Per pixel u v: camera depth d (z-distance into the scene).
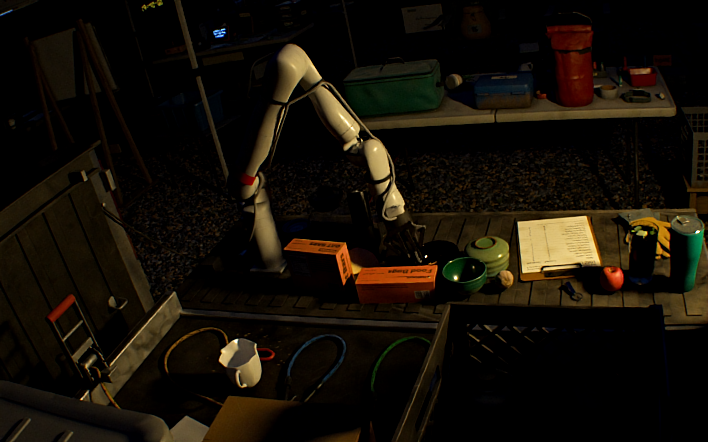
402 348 1.312
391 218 1.616
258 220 1.806
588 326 0.888
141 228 4.433
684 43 6.189
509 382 0.903
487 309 0.937
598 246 1.659
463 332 0.976
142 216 4.637
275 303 1.726
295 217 2.201
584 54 2.753
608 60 5.507
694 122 4.248
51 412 0.883
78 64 4.624
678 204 3.264
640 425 0.876
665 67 5.049
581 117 2.841
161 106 4.642
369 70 3.316
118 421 0.838
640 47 5.516
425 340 1.309
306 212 4.129
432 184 4.138
